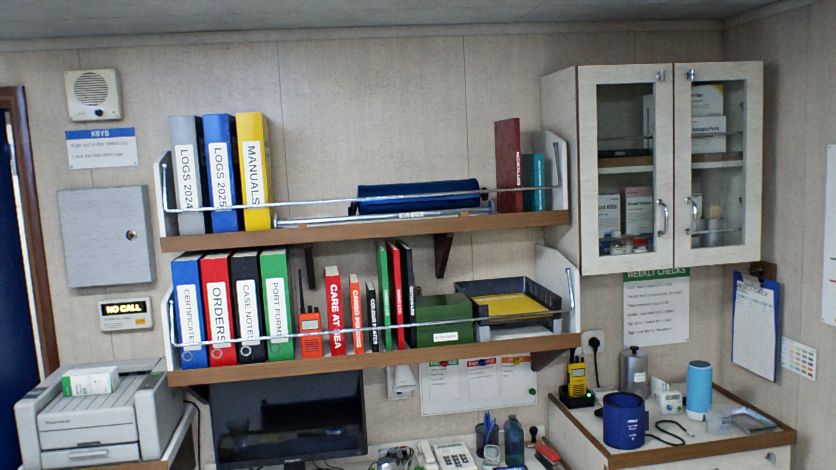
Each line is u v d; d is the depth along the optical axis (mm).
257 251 1857
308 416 2023
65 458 1689
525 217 1916
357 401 2039
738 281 2197
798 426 2000
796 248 1961
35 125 1948
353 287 1845
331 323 1849
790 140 1952
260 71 2024
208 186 1909
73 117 1918
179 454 1939
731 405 2136
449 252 2021
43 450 1704
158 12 1689
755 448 1872
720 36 2228
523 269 2233
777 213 2034
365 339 2025
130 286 2050
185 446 2024
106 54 1952
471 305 1883
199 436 2118
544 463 2111
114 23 1785
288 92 2045
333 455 2052
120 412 1700
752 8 2042
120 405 1715
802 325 1956
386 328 1818
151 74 1978
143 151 2004
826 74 1790
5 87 1909
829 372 1857
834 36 1750
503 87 2141
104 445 1784
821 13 1789
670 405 2083
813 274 1897
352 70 2064
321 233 1835
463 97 2127
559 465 2108
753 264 2148
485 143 2157
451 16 1962
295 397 2009
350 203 2025
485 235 2198
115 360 2002
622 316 2309
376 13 1863
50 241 1998
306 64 2041
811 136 1865
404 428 2245
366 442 2063
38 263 1988
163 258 2054
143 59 1969
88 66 1949
